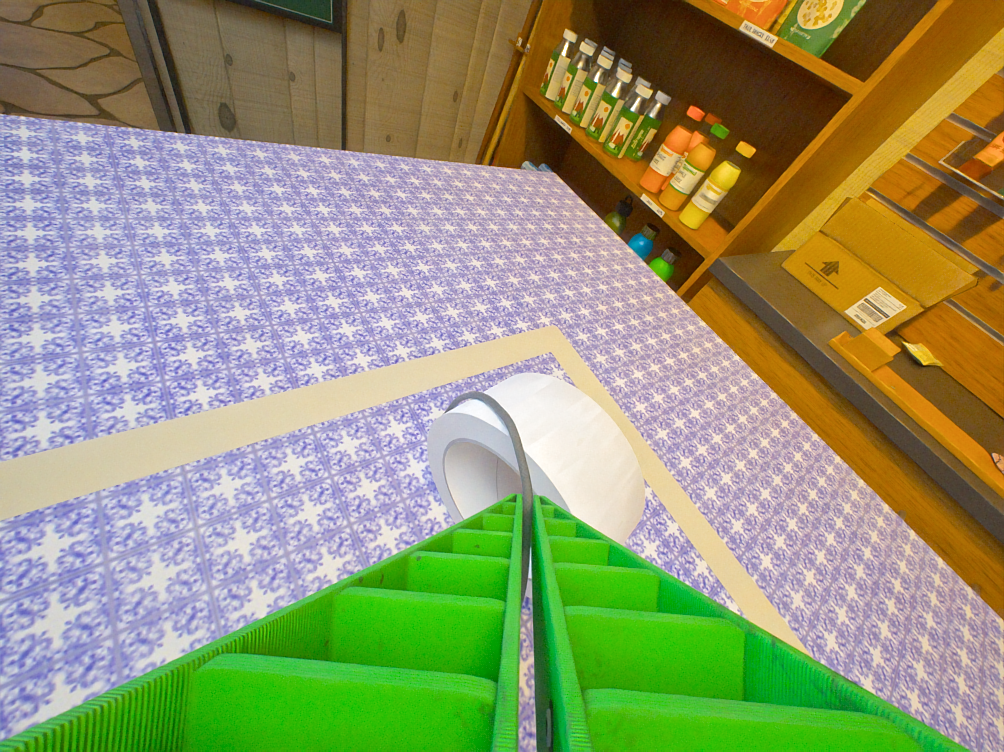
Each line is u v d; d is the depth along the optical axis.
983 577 0.565
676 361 0.408
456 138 1.637
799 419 0.429
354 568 0.187
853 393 0.621
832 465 0.396
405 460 0.230
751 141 1.001
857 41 0.808
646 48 1.153
